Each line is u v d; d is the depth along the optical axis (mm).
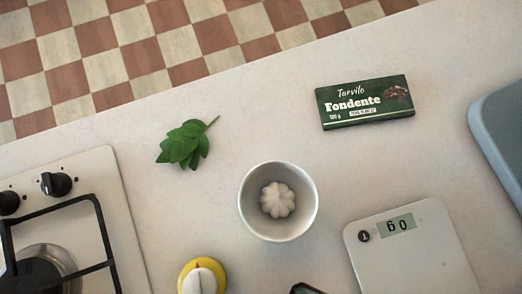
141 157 490
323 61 525
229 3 1577
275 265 457
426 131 500
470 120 489
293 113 506
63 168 478
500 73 521
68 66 1503
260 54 1519
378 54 528
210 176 484
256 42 1533
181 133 487
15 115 1451
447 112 507
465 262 442
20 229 459
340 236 466
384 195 479
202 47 1526
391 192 480
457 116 505
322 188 481
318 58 526
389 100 499
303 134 498
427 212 456
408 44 532
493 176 485
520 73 521
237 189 480
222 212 473
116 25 1550
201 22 1555
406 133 499
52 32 1541
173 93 512
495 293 450
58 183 451
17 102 1465
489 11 546
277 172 466
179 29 1546
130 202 475
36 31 1542
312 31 1546
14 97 1470
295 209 462
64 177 462
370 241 447
